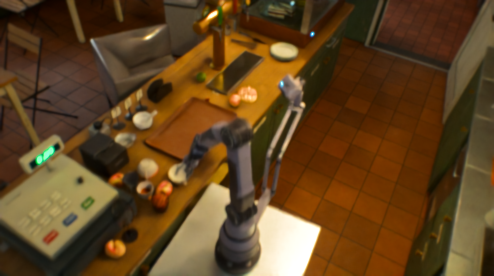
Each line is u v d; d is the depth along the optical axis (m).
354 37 4.632
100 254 1.467
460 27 5.088
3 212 1.354
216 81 2.290
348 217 2.760
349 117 3.582
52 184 1.462
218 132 1.141
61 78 3.739
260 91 2.284
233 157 1.128
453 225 1.707
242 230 1.341
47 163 1.468
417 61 4.382
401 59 4.399
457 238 1.644
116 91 2.612
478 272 1.420
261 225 1.692
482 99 2.401
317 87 3.351
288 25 2.653
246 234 1.367
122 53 3.024
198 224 1.676
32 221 1.356
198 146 1.324
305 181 2.981
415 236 2.679
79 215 1.412
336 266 2.476
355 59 4.337
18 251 1.429
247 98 2.194
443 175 2.683
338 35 3.254
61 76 3.763
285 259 1.580
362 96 3.834
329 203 2.841
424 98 3.875
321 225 2.696
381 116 3.622
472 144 2.089
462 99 3.095
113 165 1.706
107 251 1.441
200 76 2.270
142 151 1.871
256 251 1.503
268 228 1.683
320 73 3.223
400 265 2.510
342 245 2.591
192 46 4.018
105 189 1.504
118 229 1.511
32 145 3.075
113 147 1.727
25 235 1.321
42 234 1.337
